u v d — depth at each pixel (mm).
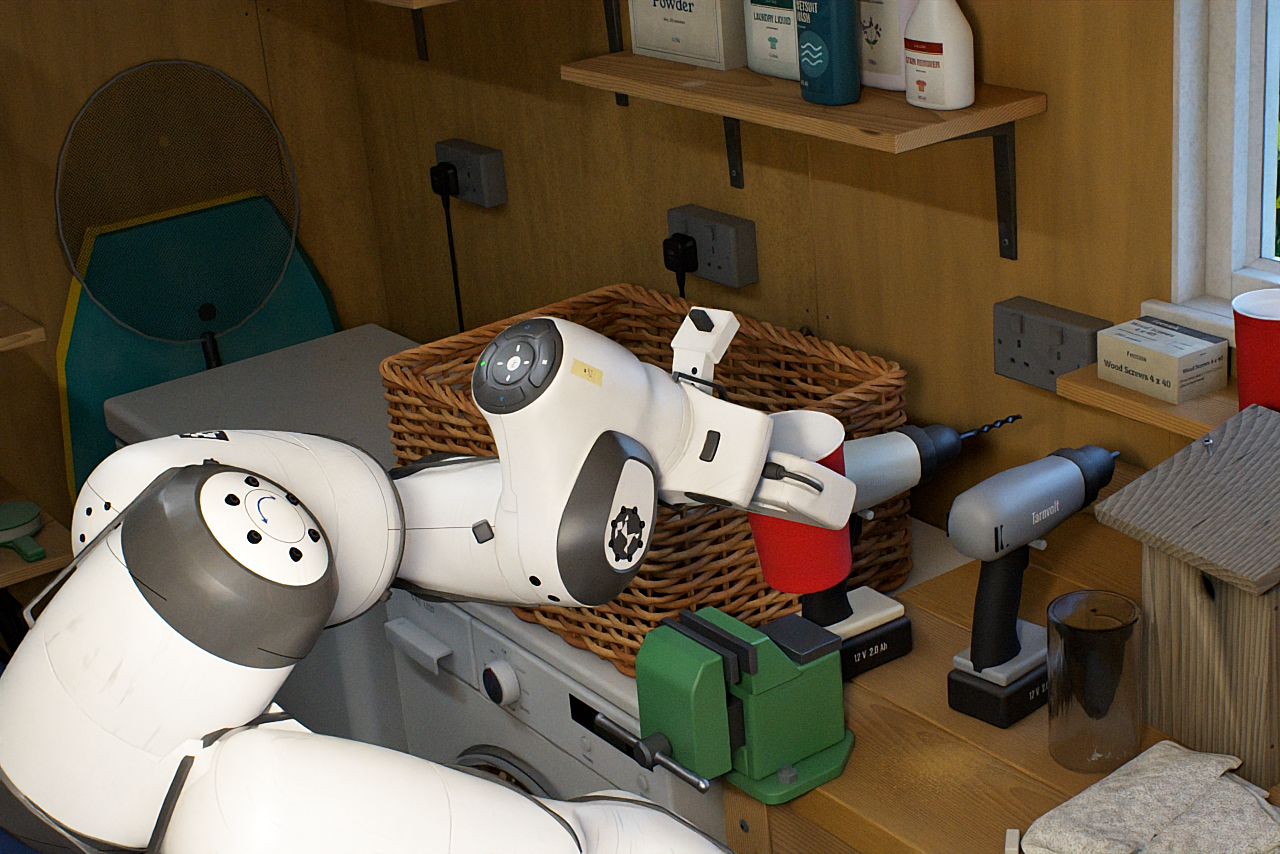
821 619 1945
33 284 3256
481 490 1295
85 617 909
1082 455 1874
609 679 2106
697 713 1707
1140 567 2129
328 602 924
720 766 1738
